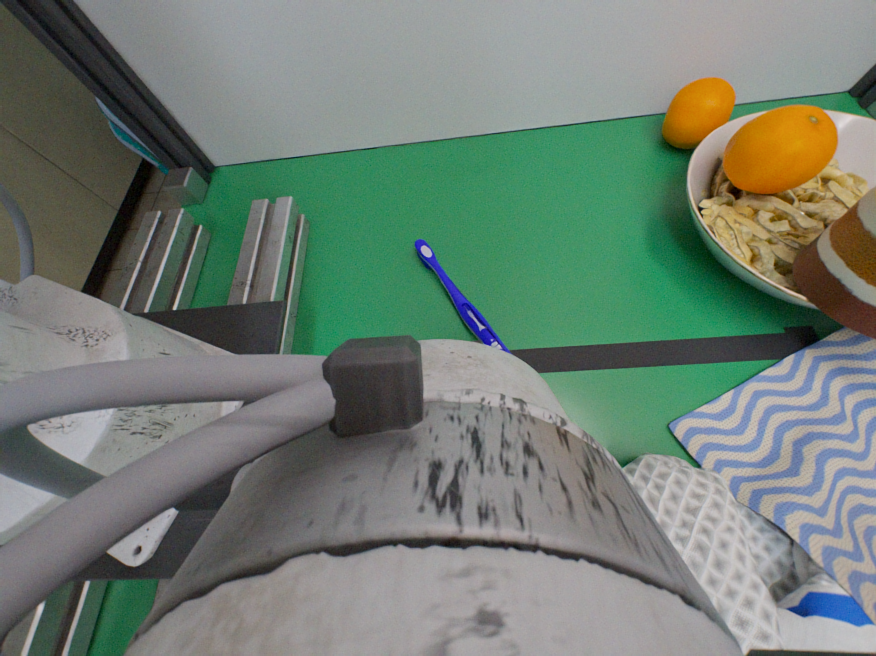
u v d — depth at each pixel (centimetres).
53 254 108.6
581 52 31.0
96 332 17.3
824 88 35.1
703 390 24.7
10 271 97.9
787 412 23.4
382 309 30.1
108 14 27.0
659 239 30.3
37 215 105.3
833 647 15.7
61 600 20.5
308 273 32.6
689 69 32.8
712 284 28.0
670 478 18.6
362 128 36.8
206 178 38.7
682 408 24.3
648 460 19.8
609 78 33.2
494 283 30.1
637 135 35.9
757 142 22.8
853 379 23.1
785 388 24.1
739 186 25.0
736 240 24.8
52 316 18.0
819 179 26.3
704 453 22.7
